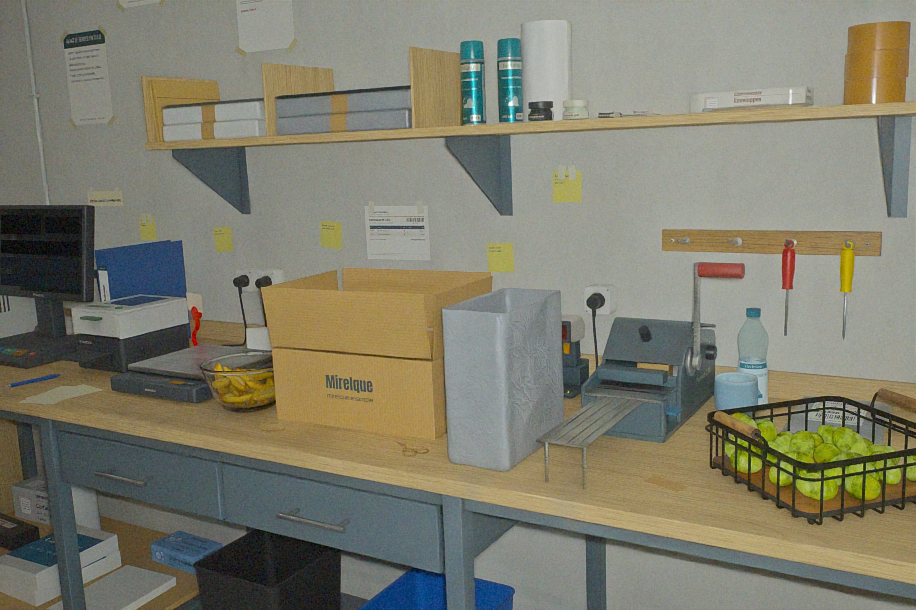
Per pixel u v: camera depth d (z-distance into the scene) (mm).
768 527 1317
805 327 1931
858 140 1815
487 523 1772
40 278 2698
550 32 1975
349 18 2394
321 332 1849
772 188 1916
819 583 2010
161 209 2891
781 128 1886
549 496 1465
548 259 2216
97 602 2597
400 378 1785
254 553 2579
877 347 1864
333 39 2432
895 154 1772
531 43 1992
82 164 3051
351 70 2419
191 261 2861
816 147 1858
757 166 1924
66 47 2989
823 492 1280
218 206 2759
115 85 2901
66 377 2412
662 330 1838
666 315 2085
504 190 2228
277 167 2611
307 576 2349
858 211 1838
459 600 1628
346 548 1757
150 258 2724
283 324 1890
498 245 2280
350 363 1837
